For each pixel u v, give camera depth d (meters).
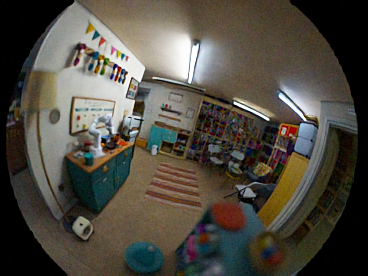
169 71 2.094
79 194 0.846
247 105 2.776
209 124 3.425
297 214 0.636
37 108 0.190
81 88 0.753
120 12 0.376
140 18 0.527
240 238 0.345
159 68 2.006
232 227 0.405
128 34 0.797
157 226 1.151
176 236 1.060
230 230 0.397
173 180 2.381
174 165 3.128
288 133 2.178
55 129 0.548
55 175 0.563
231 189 2.540
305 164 0.786
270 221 1.001
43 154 0.408
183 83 2.746
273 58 0.603
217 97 3.251
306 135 0.846
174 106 3.692
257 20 0.288
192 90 3.363
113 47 0.883
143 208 1.388
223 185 2.674
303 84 0.590
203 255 0.377
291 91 0.904
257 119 3.684
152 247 0.622
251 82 1.375
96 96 1.055
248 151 3.653
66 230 0.406
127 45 1.078
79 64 0.566
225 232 0.390
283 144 2.345
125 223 1.016
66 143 0.735
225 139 3.525
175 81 2.737
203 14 0.438
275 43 0.406
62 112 0.597
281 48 0.410
